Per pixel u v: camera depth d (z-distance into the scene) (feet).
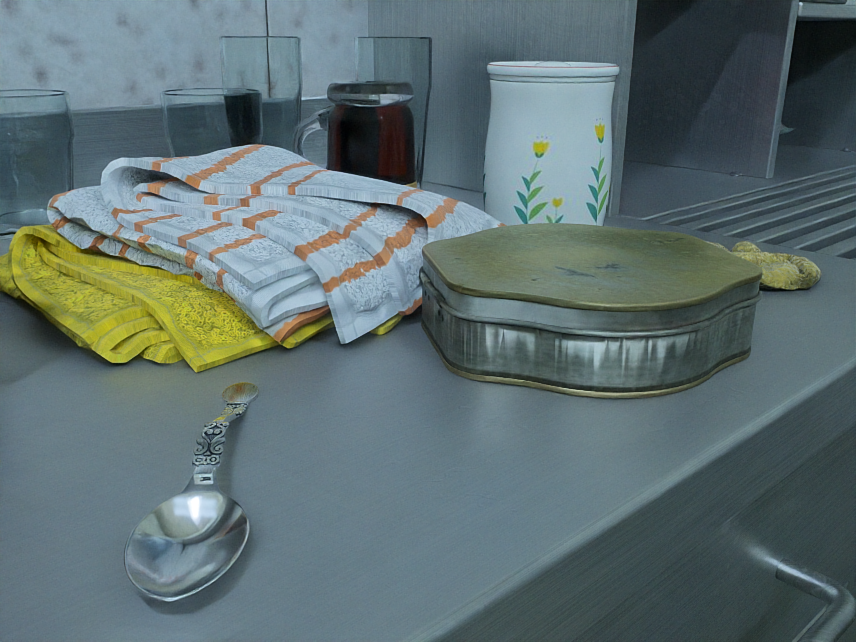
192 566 0.747
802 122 3.568
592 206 1.811
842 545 1.541
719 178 2.793
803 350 1.284
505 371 1.147
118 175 1.409
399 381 1.161
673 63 2.932
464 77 2.460
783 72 2.668
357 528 0.818
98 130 2.217
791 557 1.351
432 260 1.261
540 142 1.745
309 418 1.049
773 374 1.193
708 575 1.124
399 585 0.734
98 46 2.211
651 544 0.916
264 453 0.961
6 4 2.034
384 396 1.113
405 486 0.894
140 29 2.276
